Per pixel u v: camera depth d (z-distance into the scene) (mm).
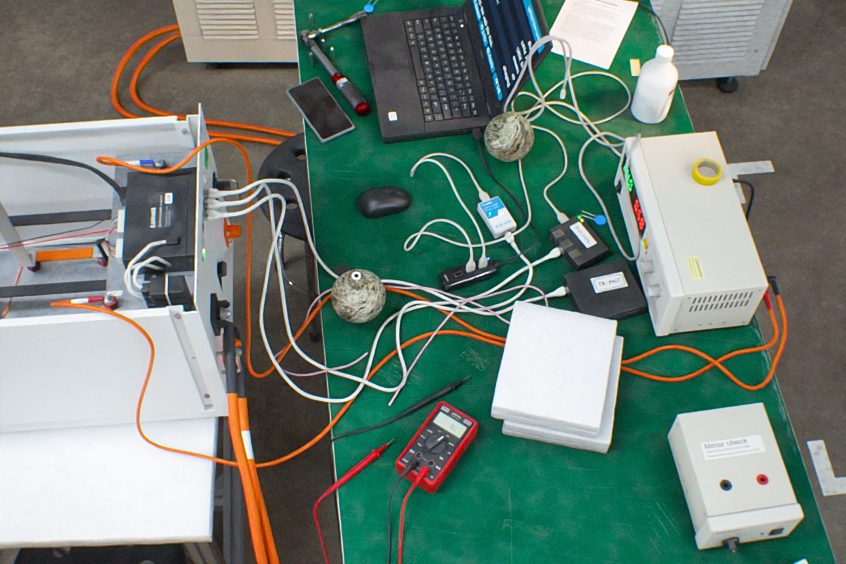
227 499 2482
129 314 1559
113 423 1843
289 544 2515
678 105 2247
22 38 3356
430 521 1771
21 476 1795
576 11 2387
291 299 2865
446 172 2006
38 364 1648
